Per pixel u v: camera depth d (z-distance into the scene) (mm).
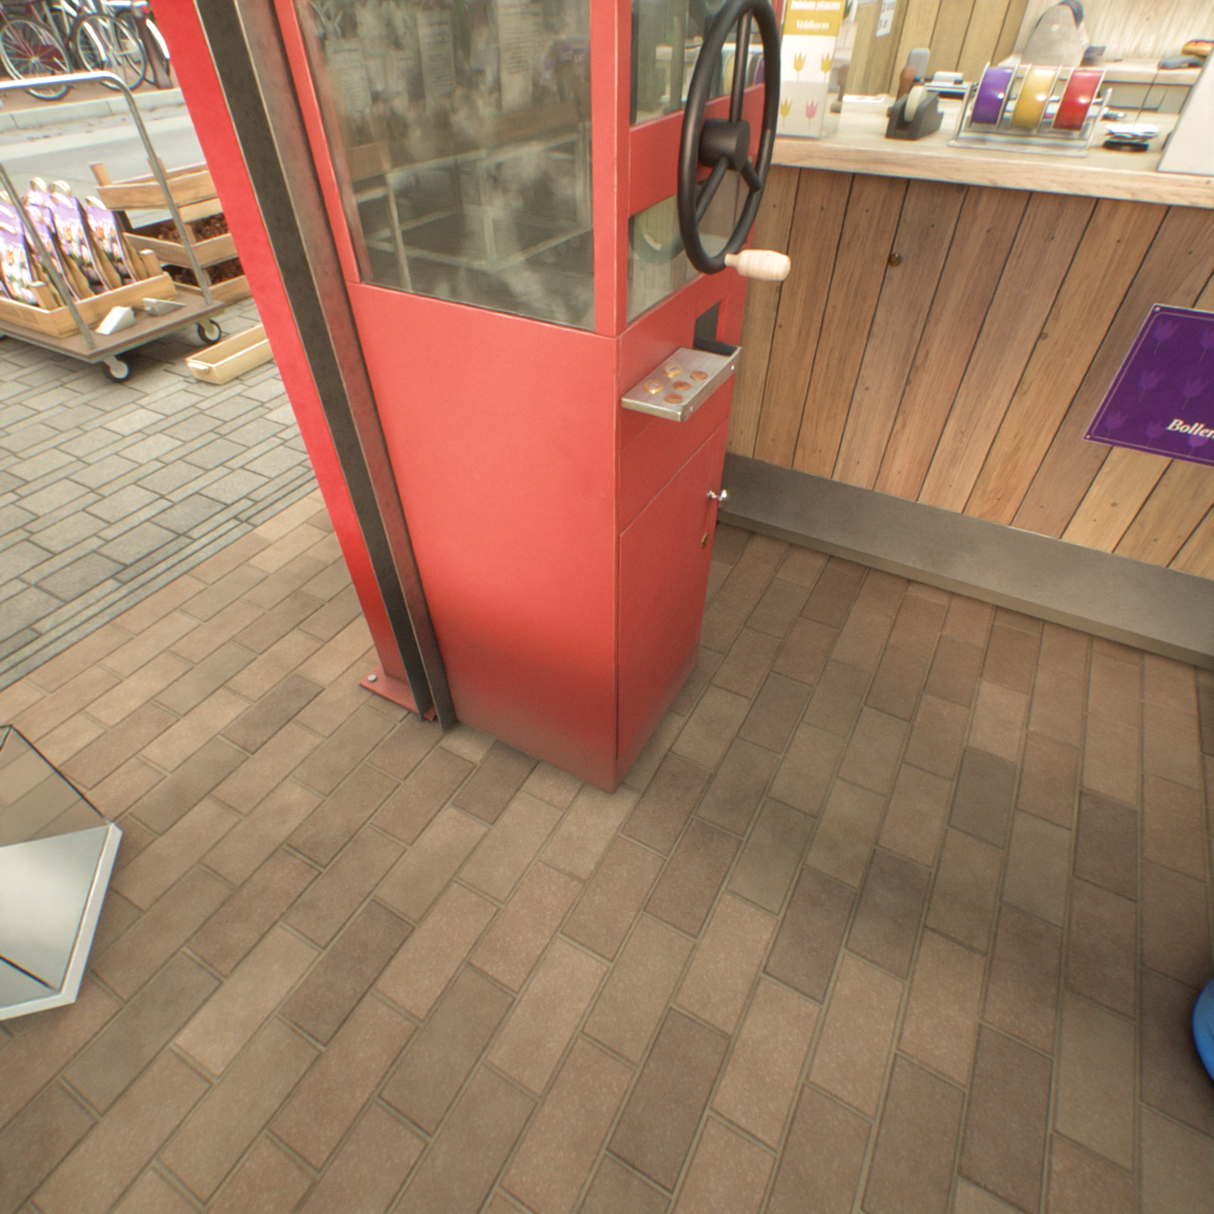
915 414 1492
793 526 1821
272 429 2376
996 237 1232
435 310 802
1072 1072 991
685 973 1093
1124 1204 886
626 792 1329
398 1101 971
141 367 2750
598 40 549
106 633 1655
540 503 917
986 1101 966
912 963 1103
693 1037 1026
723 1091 977
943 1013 1047
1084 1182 902
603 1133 943
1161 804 1302
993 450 1458
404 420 949
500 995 1069
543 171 809
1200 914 1153
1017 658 1576
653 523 993
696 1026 1037
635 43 690
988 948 1118
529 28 722
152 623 1680
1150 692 1501
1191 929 1135
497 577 1069
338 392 969
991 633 1635
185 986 1082
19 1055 1015
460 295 805
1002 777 1348
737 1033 1032
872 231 1320
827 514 1748
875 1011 1050
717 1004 1058
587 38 702
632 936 1133
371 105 780
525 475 898
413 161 857
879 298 1387
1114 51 2452
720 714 1465
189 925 1151
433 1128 948
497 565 1050
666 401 754
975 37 2618
